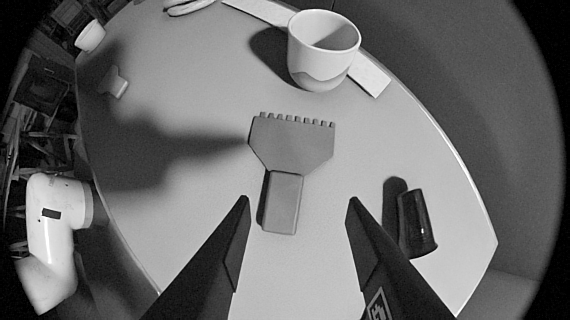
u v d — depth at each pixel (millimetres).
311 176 255
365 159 257
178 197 252
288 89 274
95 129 276
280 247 241
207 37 297
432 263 228
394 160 256
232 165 258
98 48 329
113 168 261
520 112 121
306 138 257
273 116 264
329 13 177
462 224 235
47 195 158
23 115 686
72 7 658
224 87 277
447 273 221
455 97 260
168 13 305
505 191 225
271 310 226
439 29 183
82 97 296
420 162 255
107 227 356
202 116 270
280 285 233
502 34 82
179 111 273
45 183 158
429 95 327
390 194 249
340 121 266
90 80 304
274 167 249
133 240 241
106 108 282
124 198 252
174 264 237
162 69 289
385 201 248
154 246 240
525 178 153
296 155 252
